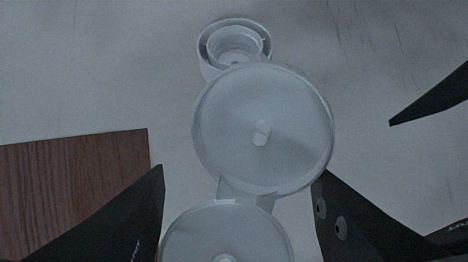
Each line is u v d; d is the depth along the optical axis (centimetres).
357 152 23.1
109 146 22.6
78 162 22.4
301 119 10.9
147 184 11.0
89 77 23.5
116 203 9.9
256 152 11.6
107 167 22.4
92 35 23.9
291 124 11.0
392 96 23.7
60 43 23.8
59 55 23.7
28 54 23.7
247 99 11.0
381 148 23.2
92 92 23.3
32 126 22.8
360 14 24.7
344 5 24.7
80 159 22.5
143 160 22.6
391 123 9.3
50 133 22.8
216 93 11.2
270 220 11.5
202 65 21.3
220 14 24.4
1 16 24.1
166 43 23.9
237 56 23.3
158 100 23.3
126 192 10.5
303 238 22.1
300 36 24.2
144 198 10.4
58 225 21.7
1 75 23.4
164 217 22.2
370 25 24.6
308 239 22.1
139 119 23.1
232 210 11.5
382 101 23.7
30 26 24.0
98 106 23.2
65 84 23.3
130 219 9.4
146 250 10.6
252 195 11.6
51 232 21.7
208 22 24.2
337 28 24.4
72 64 23.6
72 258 7.5
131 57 23.7
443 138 23.4
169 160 22.7
